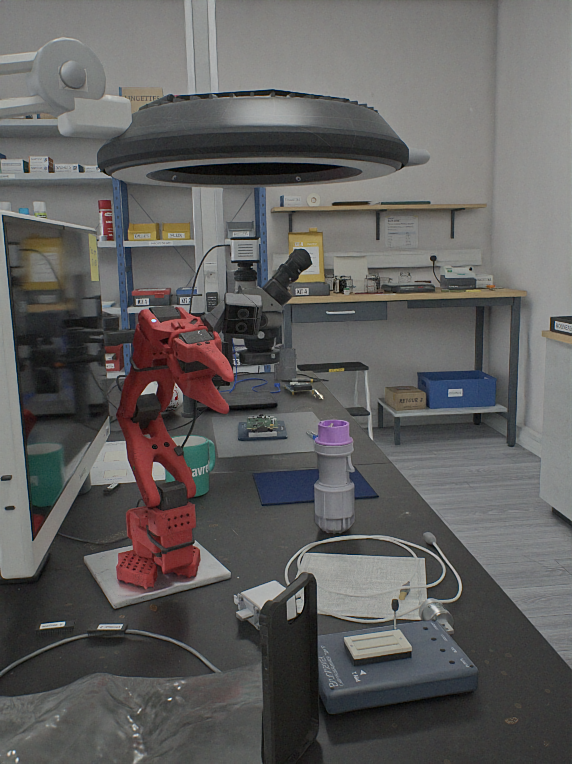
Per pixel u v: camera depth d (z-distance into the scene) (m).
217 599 0.864
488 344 4.673
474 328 4.643
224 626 0.801
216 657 0.740
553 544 2.773
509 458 3.898
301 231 4.403
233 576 0.923
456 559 0.958
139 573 0.878
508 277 4.316
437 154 4.415
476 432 4.454
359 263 4.306
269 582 0.836
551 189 3.732
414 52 4.290
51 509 0.754
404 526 1.075
